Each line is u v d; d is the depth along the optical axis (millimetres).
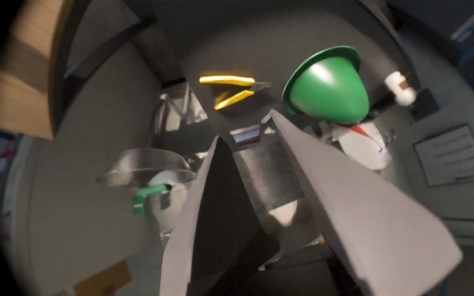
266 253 56
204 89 156
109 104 211
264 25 90
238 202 54
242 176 503
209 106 198
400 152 871
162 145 484
